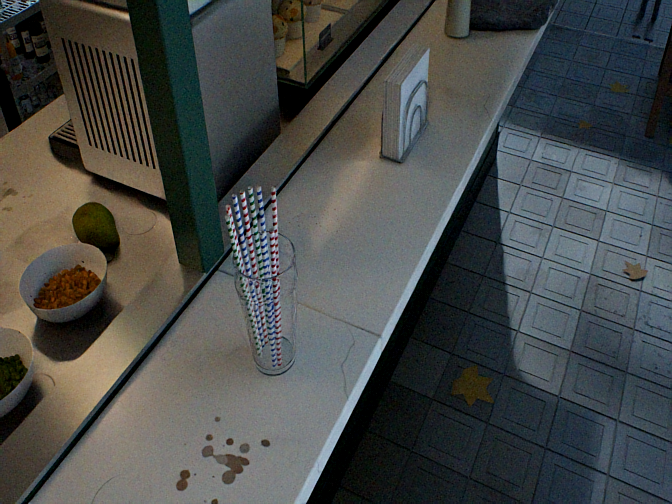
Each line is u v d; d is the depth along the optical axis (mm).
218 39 1069
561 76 3630
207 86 1071
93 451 818
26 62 3177
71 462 808
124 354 904
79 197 1255
